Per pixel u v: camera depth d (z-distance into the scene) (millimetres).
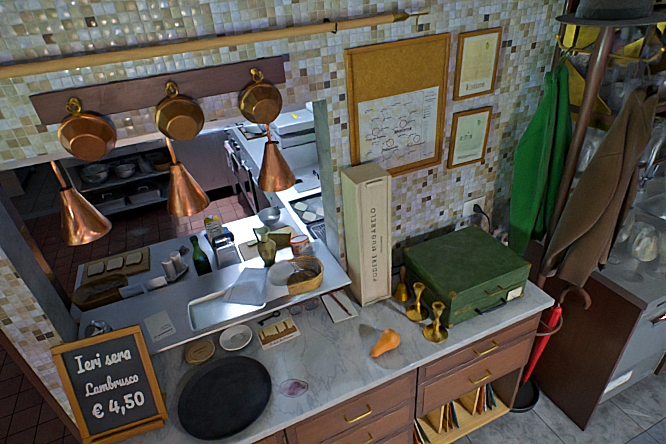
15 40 903
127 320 1470
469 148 1609
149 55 969
